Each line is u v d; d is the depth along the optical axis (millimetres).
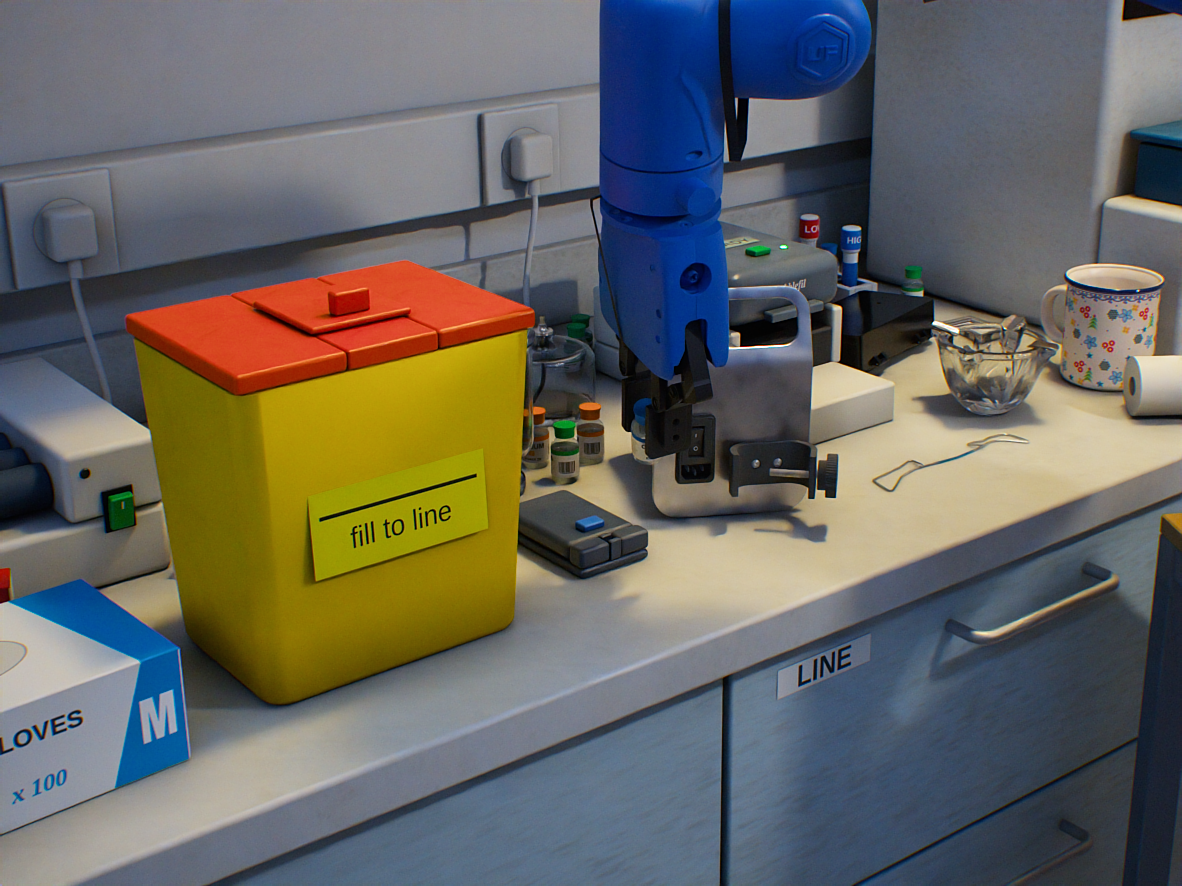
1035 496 1311
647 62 979
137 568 1193
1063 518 1308
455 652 1089
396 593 1048
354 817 968
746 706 1175
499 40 1626
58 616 986
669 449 1136
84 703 918
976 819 1381
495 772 1051
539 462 1373
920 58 1747
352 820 967
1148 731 1382
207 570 1043
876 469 1366
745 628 1123
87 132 1409
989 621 1320
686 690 1106
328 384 971
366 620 1040
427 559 1054
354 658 1044
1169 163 1575
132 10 1405
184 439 1016
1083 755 1452
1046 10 1611
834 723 1238
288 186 1477
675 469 1264
